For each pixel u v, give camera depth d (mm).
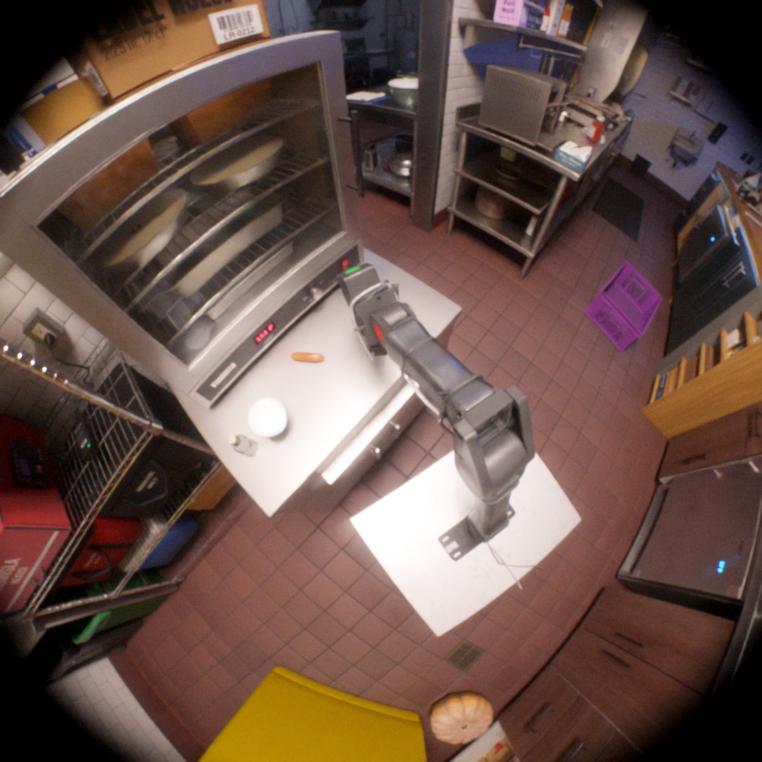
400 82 1193
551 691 736
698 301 1288
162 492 794
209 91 214
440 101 1091
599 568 1160
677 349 1330
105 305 298
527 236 1675
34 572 344
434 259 1942
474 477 323
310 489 726
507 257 1954
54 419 591
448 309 755
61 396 593
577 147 1076
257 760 418
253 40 242
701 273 1343
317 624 1142
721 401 909
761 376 652
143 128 190
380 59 3381
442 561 609
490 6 675
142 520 885
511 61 1100
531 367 1624
